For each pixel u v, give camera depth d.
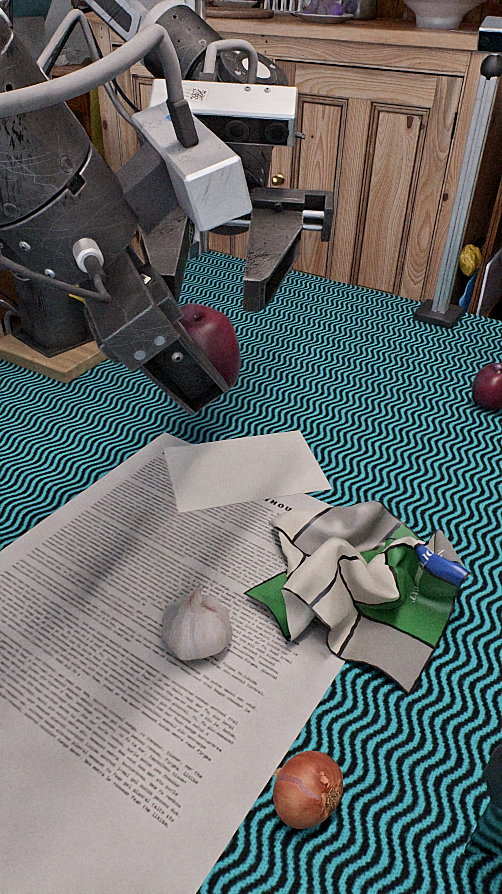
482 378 0.725
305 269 2.341
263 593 0.513
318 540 0.557
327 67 1.937
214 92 0.390
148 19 0.503
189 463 0.656
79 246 0.267
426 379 0.804
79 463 0.654
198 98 0.387
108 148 2.507
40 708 0.438
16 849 0.368
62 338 0.800
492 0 2.037
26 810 0.385
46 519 0.586
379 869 0.364
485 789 0.401
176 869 0.361
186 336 0.305
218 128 0.395
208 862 0.364
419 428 0.717
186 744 0.420
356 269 2.232
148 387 0.774
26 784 0.397
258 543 0.568
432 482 0.642
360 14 2.087
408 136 1.927
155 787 0.397
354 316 0.946
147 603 0.512
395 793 0.398
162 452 0.671
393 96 1.883
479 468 0.661
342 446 0.687
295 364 0.827
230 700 0.445
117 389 0.769
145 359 0.266
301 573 0.454
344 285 1.039
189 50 0.497
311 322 0.927
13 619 0.496
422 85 1.828
